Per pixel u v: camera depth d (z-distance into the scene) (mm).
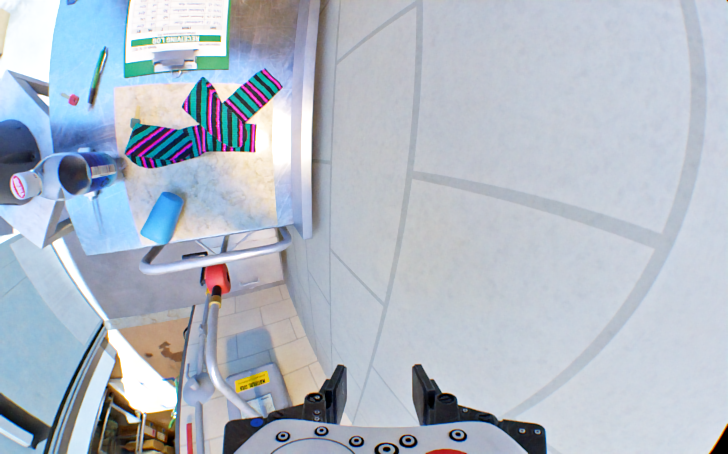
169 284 941
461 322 142
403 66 160
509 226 104
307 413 57
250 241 906
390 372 254
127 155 210
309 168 358
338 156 314
